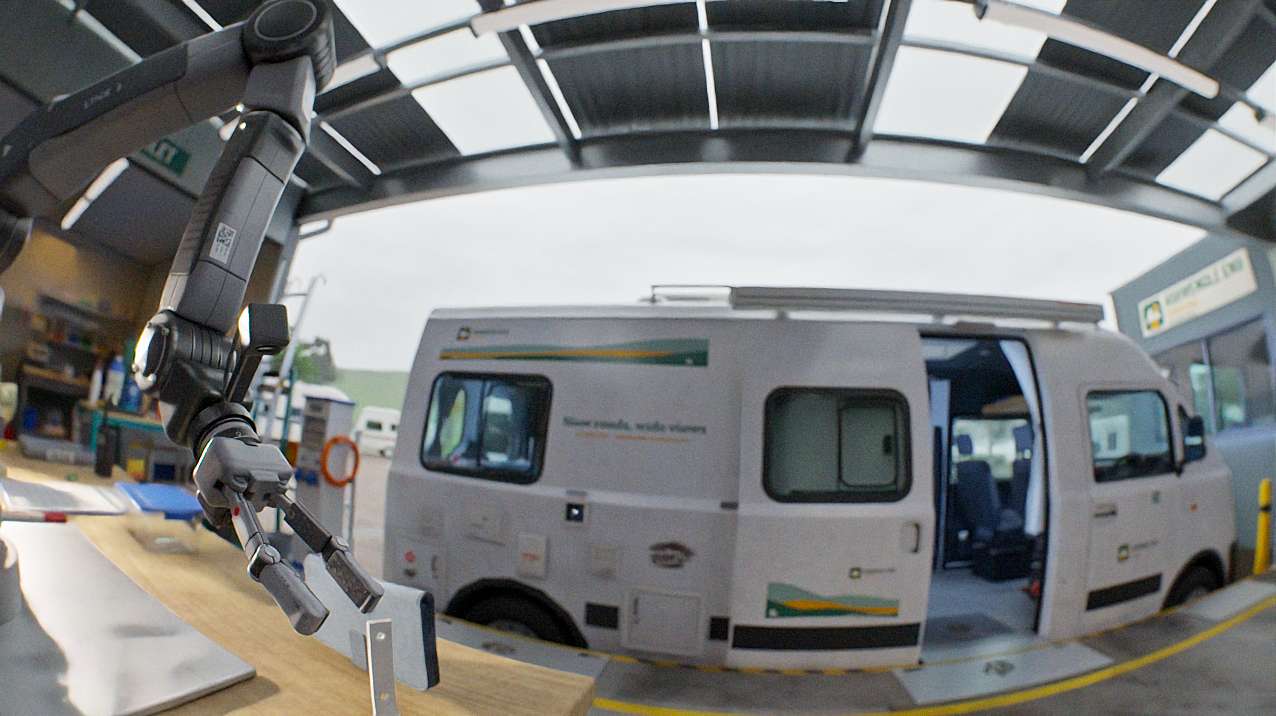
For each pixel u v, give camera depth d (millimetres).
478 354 2687
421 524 2358
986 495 2934
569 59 2027
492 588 2514
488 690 336
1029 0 1202
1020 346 2313
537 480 2361
